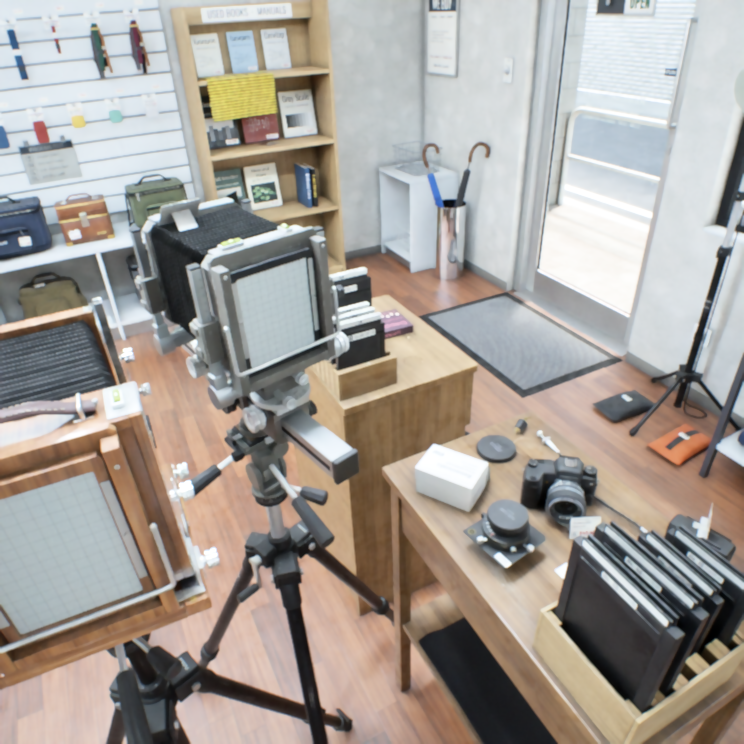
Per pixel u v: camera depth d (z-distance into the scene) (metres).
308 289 0.745
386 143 3.850
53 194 3.077
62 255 2.902
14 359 0.671
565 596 0.718
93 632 0.585
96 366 0.648
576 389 2.685
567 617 0.730
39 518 0.511
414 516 1.039
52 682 1.588
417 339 1.540
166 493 0.578
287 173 3.631
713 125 2.128
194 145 3.311
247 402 0.887
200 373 0.922
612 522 0.670
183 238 0.742
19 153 2.920
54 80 2.832
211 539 2.016
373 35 3.466
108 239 3.068
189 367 0.934
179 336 0.877
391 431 1.409
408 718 1.478
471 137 3.473
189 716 1.501
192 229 0.771
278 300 0.721
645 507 1.007
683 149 2.268
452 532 0.981
